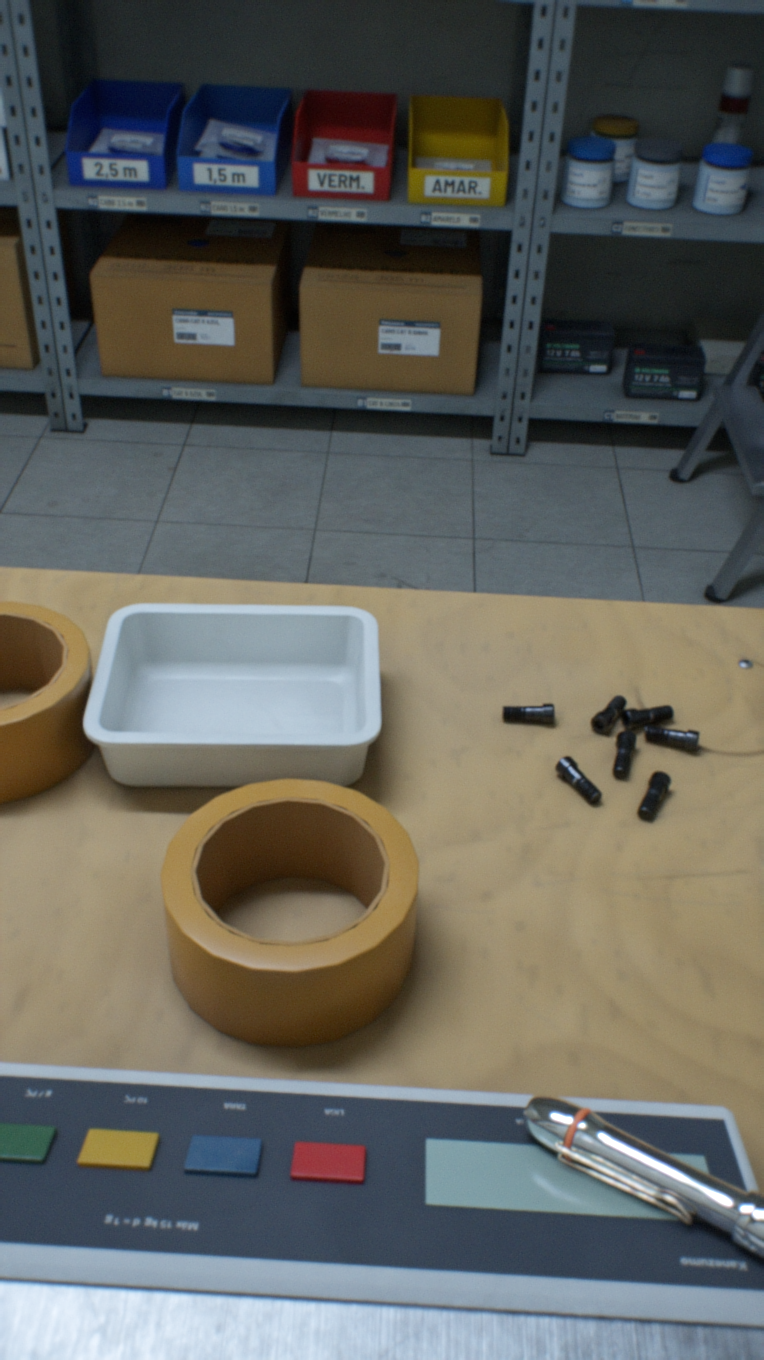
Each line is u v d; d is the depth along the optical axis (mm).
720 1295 375
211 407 2744
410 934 504
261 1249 382
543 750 635
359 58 2546
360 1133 432
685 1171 400
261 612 652
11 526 2343
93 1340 344
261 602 727
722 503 2496
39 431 2633
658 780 607
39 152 2280
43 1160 411
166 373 2564
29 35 2159
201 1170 410
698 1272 382
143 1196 400
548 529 2398
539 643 705
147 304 2474
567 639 709
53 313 2471
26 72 2196
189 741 572
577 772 610
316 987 472
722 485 2552
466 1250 386
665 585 2263
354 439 2652
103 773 611
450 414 2756
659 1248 390
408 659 689
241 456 2579
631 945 539
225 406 2749
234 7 2498
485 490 2505
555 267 2794
